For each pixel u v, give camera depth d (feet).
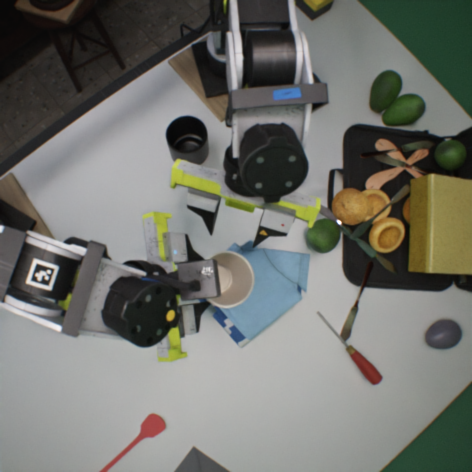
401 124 2.438
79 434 2.130
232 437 2.152
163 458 2.118
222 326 2.252
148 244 1.450
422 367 2.247
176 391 2.195
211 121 2.513
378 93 2.412
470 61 2.282
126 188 2.415
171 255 1.441
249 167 1.008
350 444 2.154
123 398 2.179
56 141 2.466
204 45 2.530
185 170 1.402
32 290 0.934
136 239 2.357
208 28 2.665
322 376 2.229
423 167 2.451
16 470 2.075
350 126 2.533
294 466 2.125
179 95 2.544
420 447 2.060
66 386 2.181
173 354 1.375
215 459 2.125
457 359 2.258
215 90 2.465
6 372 2.184
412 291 2.335
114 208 2.390
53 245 0.990
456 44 2.288
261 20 1.000
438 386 2.225
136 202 2.400
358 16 2.714
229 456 2.130
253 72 0.993
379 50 2.660
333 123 2.533
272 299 2.249
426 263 2.065
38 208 2.379
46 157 2.444
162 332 1.080
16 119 5.502
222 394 2.198
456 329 2.113
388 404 2.202
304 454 2.139
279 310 2.213
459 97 2.552
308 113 1.004
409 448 2.122
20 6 3.950
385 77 2.366
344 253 2.341
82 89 5.620
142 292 0.989
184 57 2.563
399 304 2.318
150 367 2.218
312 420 2.178
